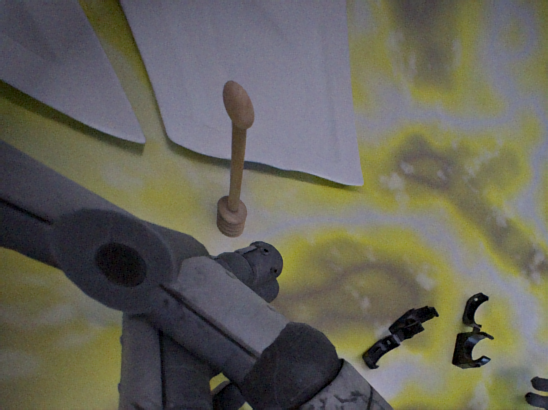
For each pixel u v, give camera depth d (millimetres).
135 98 220
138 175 213
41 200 52
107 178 206
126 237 51
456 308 332
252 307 57
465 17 368
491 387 341
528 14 408
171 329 56
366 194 295
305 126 265
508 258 380
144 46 214
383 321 287
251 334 56
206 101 231
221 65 240
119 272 52
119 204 206
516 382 361
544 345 392
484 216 369
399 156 319
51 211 52
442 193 342
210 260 59
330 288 266
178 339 57
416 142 332
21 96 201
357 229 286
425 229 324
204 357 58
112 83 203
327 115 275
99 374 190
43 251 53
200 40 236
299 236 259
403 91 329
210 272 56
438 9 352
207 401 65
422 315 288
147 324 67
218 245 229
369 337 278
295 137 259
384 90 318
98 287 53
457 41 364
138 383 59
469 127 370
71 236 51
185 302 53
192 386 62
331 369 60
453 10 361
